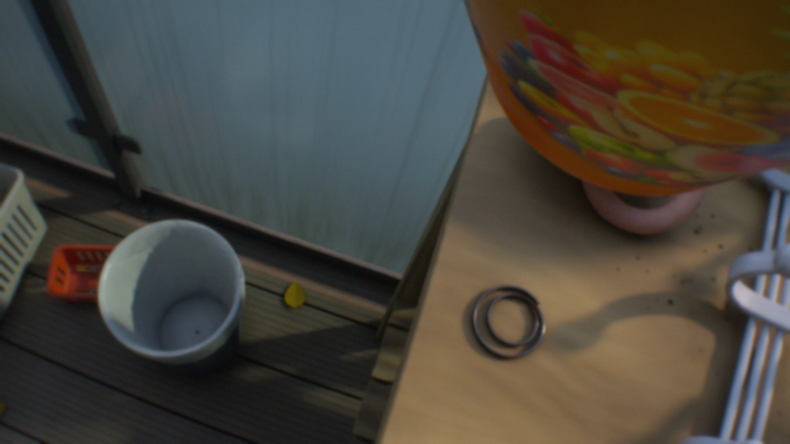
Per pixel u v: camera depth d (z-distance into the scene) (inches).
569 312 10.22
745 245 11.58
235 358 41.79
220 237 34.41
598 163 3.21
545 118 2.97
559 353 9.84
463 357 9.55
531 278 10.40
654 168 2.77
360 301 45.30
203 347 31.51
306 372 42.18
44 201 44.66
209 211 44.36
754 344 10.53
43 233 43.11
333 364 42.77
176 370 39.45
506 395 9.37
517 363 9.64
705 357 10.23
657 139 2.19
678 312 10.57
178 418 39.20
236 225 44.85
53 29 27.64
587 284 10.53
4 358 38.70
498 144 11.64
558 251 10.74
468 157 11.37
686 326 10.46
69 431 37.40
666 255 11.11
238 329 38.04
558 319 10.12
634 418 9.50
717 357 10.27
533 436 9.12
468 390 9.31
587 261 10.75
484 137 11.66
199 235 35.01
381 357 33.65
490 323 9.77
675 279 10.89
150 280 37.68
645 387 9.79
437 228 26.20
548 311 10.16
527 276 10.41
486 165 11.35
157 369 40.46
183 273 39.60
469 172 11.21
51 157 44.54
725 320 10.66
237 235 46.12
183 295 42.12
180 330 41.75
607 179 3.60
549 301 10.25
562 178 11.52
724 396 9.93
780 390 10.16
